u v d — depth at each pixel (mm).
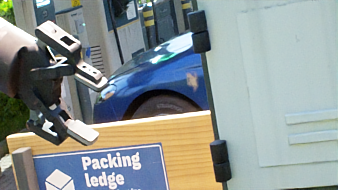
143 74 4743
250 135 596
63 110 1002
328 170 573
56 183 1449
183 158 1313
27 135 1457
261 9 568
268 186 598
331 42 549
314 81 561
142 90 4722
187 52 4606
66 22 7357
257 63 579
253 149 597
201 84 4543
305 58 561
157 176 1344
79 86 7218
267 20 567
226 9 582
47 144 1439
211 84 601
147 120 1331
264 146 591
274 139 586
